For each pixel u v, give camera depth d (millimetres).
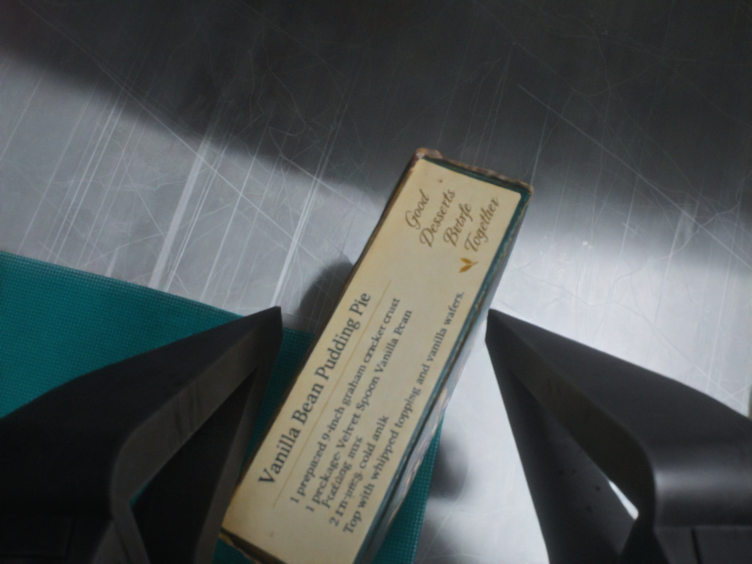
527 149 243
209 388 100
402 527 209
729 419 78
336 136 246
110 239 237
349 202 239
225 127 248
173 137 247
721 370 221
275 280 232
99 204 241
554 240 234
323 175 242
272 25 258
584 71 251
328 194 240
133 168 244
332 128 247
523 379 117
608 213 236
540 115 246
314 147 245
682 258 231
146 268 234
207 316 228
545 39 254
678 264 231
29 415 76
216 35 258
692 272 230
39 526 69
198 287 232
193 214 239
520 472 214
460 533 210
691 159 241
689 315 226
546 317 227
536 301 228
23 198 242
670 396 86
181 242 236
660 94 247
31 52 258
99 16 261
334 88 251
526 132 245
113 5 263
